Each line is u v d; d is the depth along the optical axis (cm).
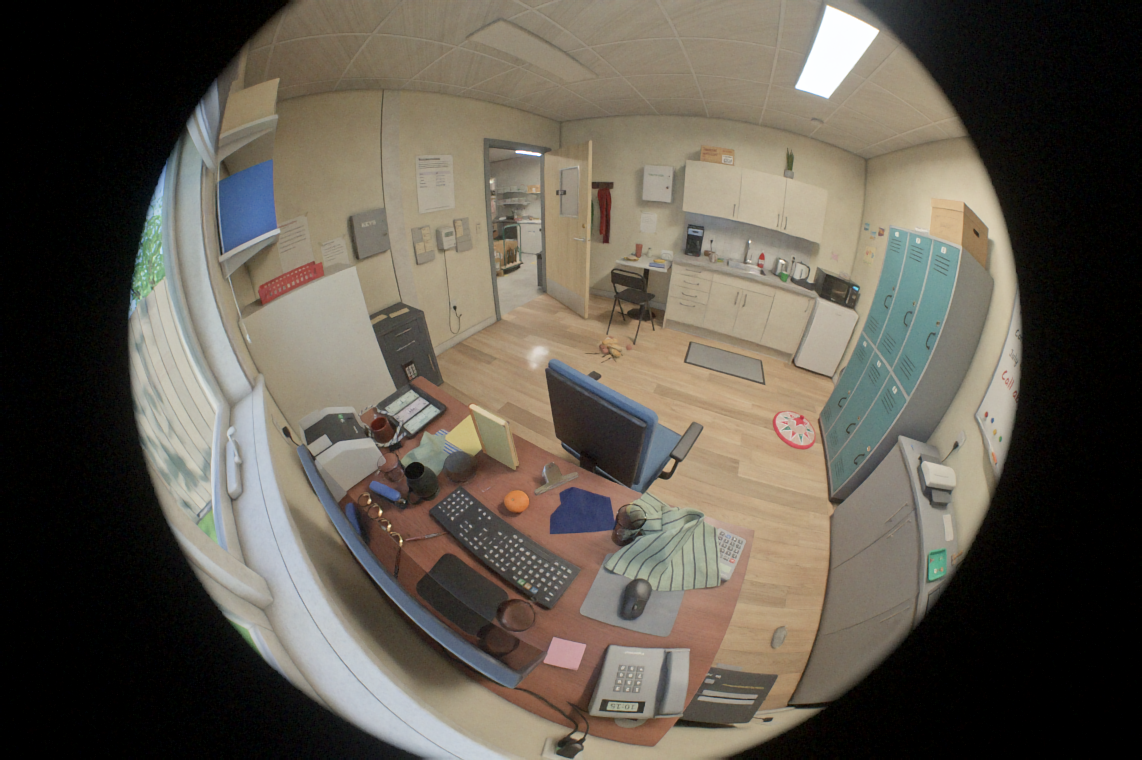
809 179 195.6
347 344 98.5
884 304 98.5
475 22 68.7
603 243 367.6
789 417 180.4
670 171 271.2
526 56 118.0
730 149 213.6
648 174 286.1
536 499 71.5
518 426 190.8
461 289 275.9
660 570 49.9
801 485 128.3
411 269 216.0
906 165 65.5
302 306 74.5
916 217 73.8
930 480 29.3
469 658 11.9
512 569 50.4
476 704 12.8
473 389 224.8
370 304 188.9
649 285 369.8
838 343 207.2
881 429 82.3
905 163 65.8
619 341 298.3
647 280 333.0
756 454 159.2
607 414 79.1
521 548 56.2
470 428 94.3
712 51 89.1
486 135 228.1
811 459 144.6
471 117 202.4
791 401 203.2
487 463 81.8
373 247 169.6
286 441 56.6
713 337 301.6
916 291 65.0
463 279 274.3
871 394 103.4
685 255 289.8
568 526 64.0
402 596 16.4
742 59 86.1
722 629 32.6
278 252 104.5
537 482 76.8
